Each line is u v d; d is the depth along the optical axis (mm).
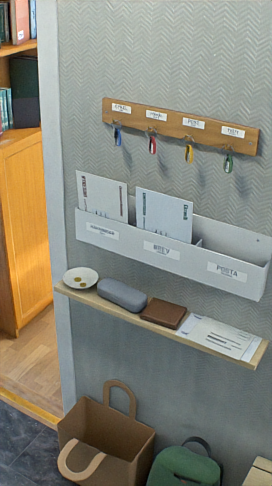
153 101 1270
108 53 1271
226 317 1463
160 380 1739
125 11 1191
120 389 1881
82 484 2008
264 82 1100
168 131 1268
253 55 1084
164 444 1904
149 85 1254
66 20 1287
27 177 2450
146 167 1373
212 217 1336
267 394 1514
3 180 2297
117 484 1866
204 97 1194
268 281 1334
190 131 1236
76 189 1540
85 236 1541
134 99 1295
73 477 1692
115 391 1903
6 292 2630
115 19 1215
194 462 1658
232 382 1568
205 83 1176
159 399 1790
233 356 1359
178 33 1150
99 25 1245
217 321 1480
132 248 1465
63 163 1520
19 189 2425
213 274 1357
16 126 2443
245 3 1036
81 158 1475
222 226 1328
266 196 1227
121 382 1848
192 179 1316
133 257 1478
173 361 1662
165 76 1220
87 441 2156
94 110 1375
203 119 1203
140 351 1723
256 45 1070
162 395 1771
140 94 1280
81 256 1661
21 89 2518
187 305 1520
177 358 1646
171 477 1689
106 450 2105
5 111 2393
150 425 1891
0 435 2233
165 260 1422
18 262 2584
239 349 1382
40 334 2820
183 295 1510
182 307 1511
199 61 1157
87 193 1455
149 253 1440
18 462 2114
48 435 2247
